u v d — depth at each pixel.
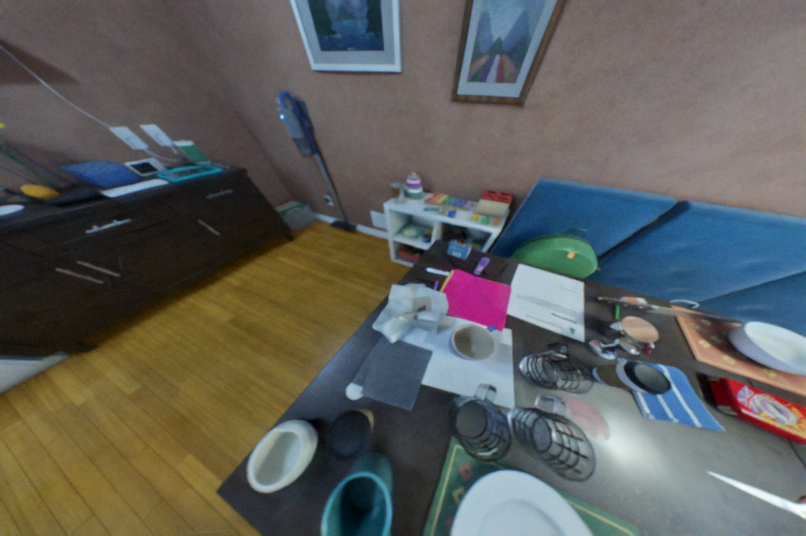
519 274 0.647
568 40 0.581
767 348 0.466
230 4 0.838
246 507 0.277
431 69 0.755
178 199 1.029
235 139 1.399
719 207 0.580
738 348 0.452
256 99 1.182
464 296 0.565
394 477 0.302
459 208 1.068
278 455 0.309
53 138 0.872
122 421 0.833
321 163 1.365
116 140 1.005
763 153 0.610
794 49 0.467
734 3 0.452
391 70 0.793
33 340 0.855
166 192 0.970
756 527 0.278
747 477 0.315
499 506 0.279
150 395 0.904
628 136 0.695
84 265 0.872
